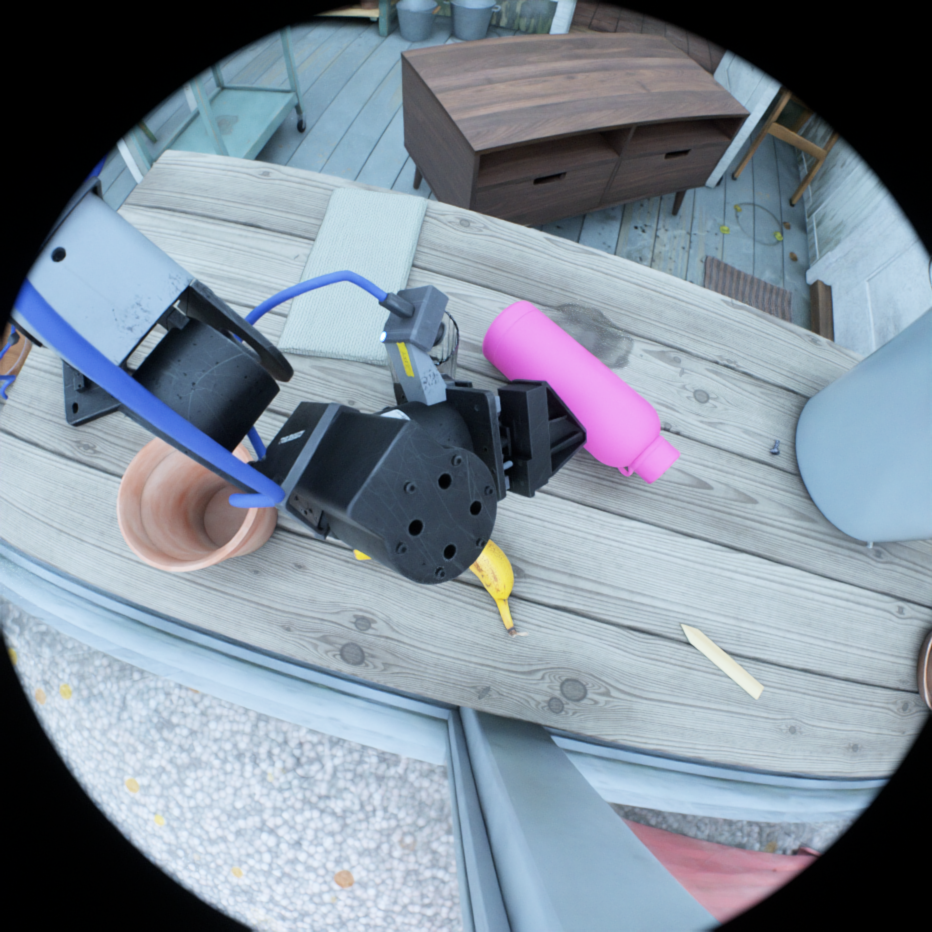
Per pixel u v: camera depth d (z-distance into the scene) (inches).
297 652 15.38
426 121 44.98
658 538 17.91
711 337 20.70
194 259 18.73
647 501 18.25
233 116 53.68
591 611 16.90
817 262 63.23
